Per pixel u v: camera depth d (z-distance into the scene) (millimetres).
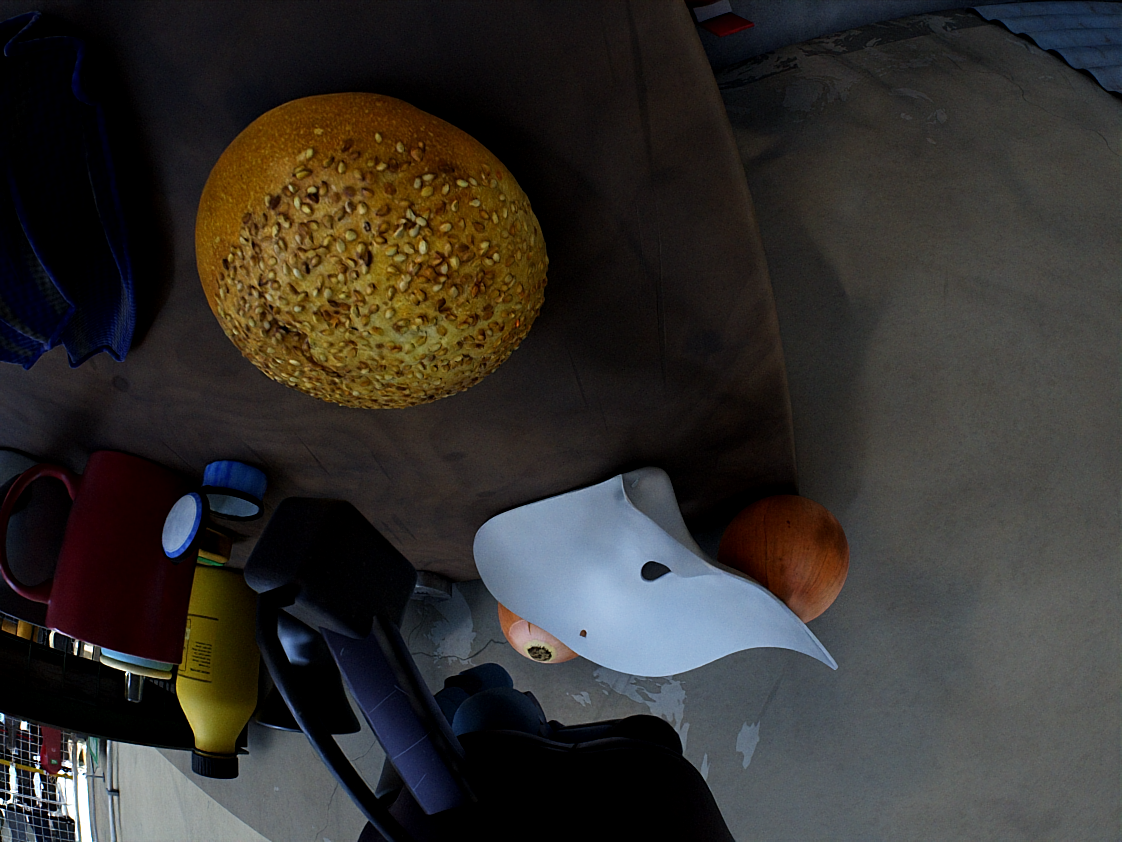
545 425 169
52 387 115
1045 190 266
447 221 64
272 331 70
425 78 65
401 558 74
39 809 614
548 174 85
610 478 202
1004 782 137
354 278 62
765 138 504
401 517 243
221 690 293
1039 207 267
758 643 215
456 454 184
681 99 71
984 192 310
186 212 77
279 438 163
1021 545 203
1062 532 186
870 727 212
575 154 81
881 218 368
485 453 185
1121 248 198
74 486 148
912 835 155
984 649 191
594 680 325
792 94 521
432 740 61
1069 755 114
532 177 85
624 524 220
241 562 336
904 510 264
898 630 232
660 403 162
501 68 65
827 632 258
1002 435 239
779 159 474
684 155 82
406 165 59
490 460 190
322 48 56
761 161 488
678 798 64
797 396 346
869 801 185
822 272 381
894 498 272
